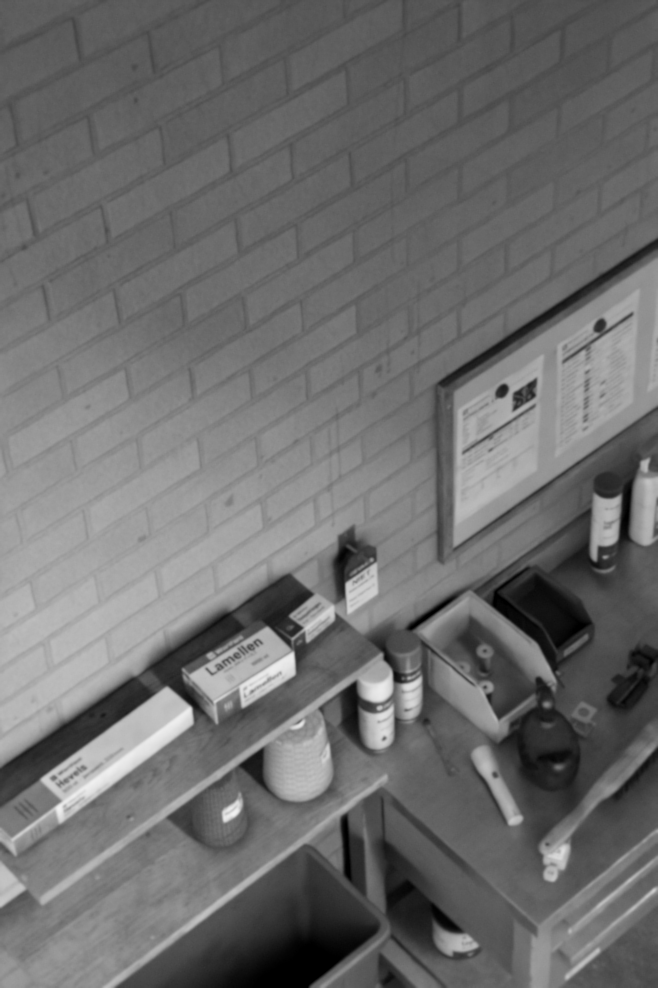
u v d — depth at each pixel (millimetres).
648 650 4255
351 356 3619
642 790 4091
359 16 3176
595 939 4181
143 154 3031
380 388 3726
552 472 4251
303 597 3805
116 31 2874
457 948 4625
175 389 3357
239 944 4370
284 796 3914
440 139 3461
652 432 4466
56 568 3401
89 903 3808
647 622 4358
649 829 4033
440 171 3507
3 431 3148
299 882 4396
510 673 4276
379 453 3833
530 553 4385
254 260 3315
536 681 4091
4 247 2950
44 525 3325
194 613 3720
